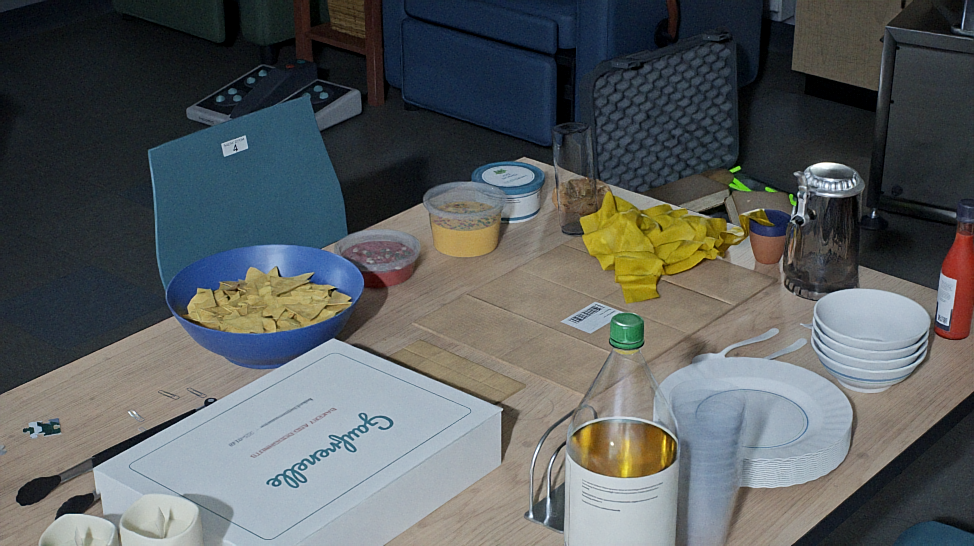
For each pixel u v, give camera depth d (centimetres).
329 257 217.4
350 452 176.2
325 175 281.2
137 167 456.4
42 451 190.1
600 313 218.8
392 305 222.2
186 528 156.3
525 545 173.3
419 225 245.1
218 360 209.0
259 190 272.4
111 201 435.7
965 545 220.3
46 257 405.6
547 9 441.0
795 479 179.8
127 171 453.9
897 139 405.8
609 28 428.5
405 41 469.3
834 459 182.3
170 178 259.0
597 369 205.5
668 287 225.5
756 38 484.9
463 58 457.0
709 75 417.0
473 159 460.3
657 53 400.9
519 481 184.1
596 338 212.7
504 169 249.4
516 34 442.1
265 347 199.6
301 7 504.9
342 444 177.6
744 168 453.5
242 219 270.5
